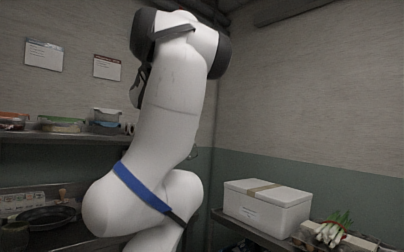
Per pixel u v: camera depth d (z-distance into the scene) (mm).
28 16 996
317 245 786
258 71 1535
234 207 1086
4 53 953
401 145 946
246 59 1621
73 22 1116
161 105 345
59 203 1067
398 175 949
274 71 1438
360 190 1052
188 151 395
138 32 381
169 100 343
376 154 1010
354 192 1070
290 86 1348
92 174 1240
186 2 1485
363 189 1043
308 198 1022
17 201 945
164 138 356
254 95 1553
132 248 421
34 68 1027
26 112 1021
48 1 1041
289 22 1370
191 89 350
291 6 1296
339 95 1138
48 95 1072
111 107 1280
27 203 969
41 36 1035
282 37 1403
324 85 1197
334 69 1161
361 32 1075
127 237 862
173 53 341
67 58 1112
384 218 979
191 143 396
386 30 1001
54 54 1069
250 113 1574
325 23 1205
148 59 419
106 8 1215
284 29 1394
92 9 1169
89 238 785
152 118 353
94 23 1181
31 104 1031
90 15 1165
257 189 1045
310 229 889
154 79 350
